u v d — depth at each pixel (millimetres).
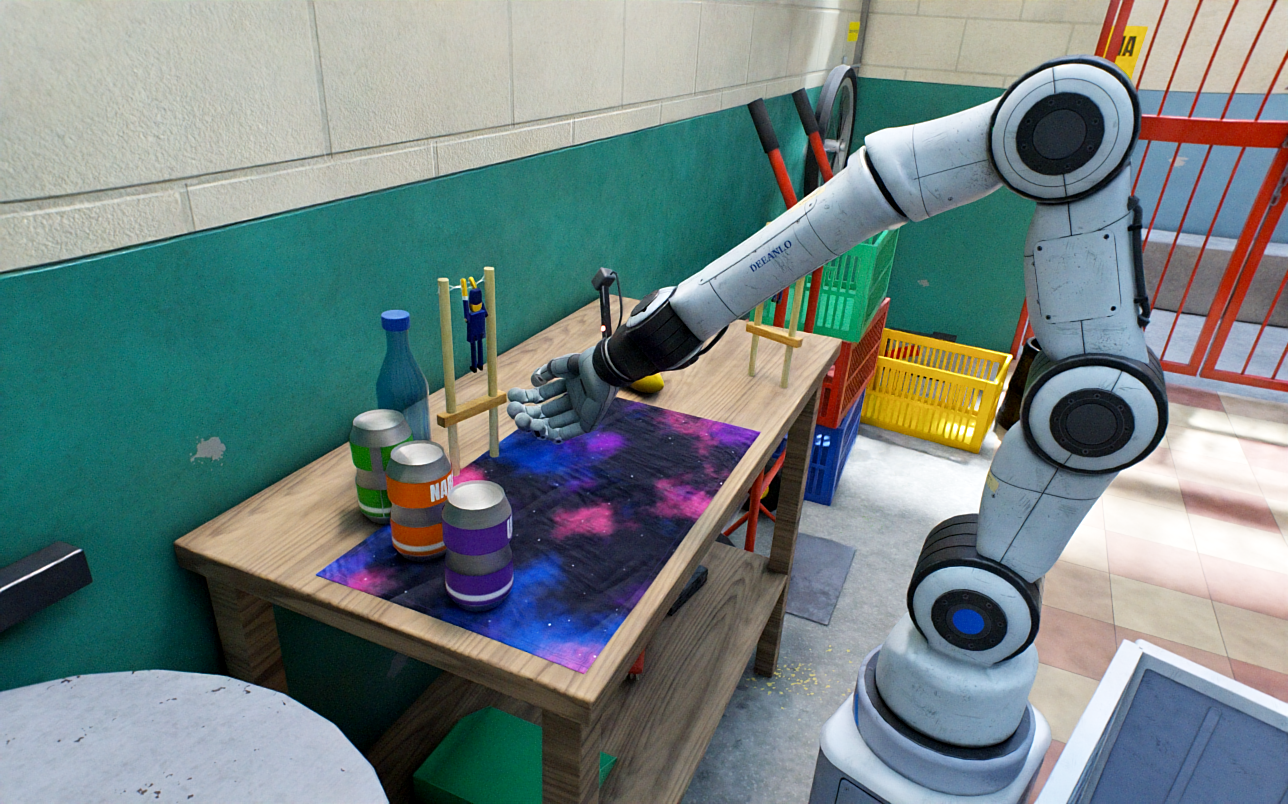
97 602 845
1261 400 3602
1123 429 718
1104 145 652
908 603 892
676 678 1497
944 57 3495
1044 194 688
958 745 902
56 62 704
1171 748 1088
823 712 1846
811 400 1605
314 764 618
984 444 3078
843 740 969
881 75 3616
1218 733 1044
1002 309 3794
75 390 774
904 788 915
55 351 750
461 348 1326
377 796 601
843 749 957
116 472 830
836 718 1000
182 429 887
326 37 944
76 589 783
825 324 2387
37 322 731
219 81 835
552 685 745
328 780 606
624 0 1561
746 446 1174
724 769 1692
